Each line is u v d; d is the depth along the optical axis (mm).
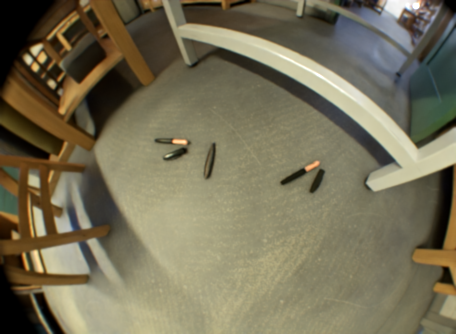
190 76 562
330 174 434
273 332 312
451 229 202
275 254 381
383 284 326
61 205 422
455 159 108
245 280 364
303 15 746
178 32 384
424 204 387
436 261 208
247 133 475
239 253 384
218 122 489
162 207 420
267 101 508
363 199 410
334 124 480
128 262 372
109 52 396
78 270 340
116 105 553
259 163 448
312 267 367
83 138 426
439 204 377
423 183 411
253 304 343
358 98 246
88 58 296
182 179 441
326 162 444
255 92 521
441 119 256
